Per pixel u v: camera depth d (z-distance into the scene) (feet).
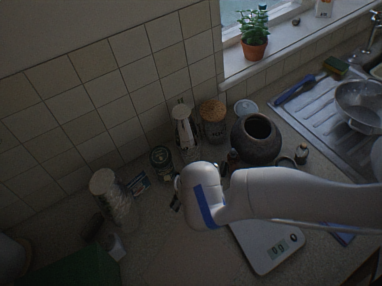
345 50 4.134
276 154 2.628
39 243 2.514
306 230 2.255
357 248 2.080
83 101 2.374
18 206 2.595
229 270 2.109
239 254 2.194
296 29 3.911
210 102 2.930
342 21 3.904
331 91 3.509
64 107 2.306
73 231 2.560
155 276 2.156
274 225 2.281
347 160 2.709
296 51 3.748
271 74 3.708
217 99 3.359
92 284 1.717
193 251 2.260
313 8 4.340
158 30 2.405
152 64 2.561
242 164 2.857
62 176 2.690
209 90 3.191
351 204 0.982
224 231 2.354
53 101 2.224
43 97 2.162
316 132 3.040
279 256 2.093
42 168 2.512
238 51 3.695
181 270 2.162
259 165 2.815
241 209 1.203
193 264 2.183
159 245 2.346
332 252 2.093
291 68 3.905
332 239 2.167
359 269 2.512
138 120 2.839
